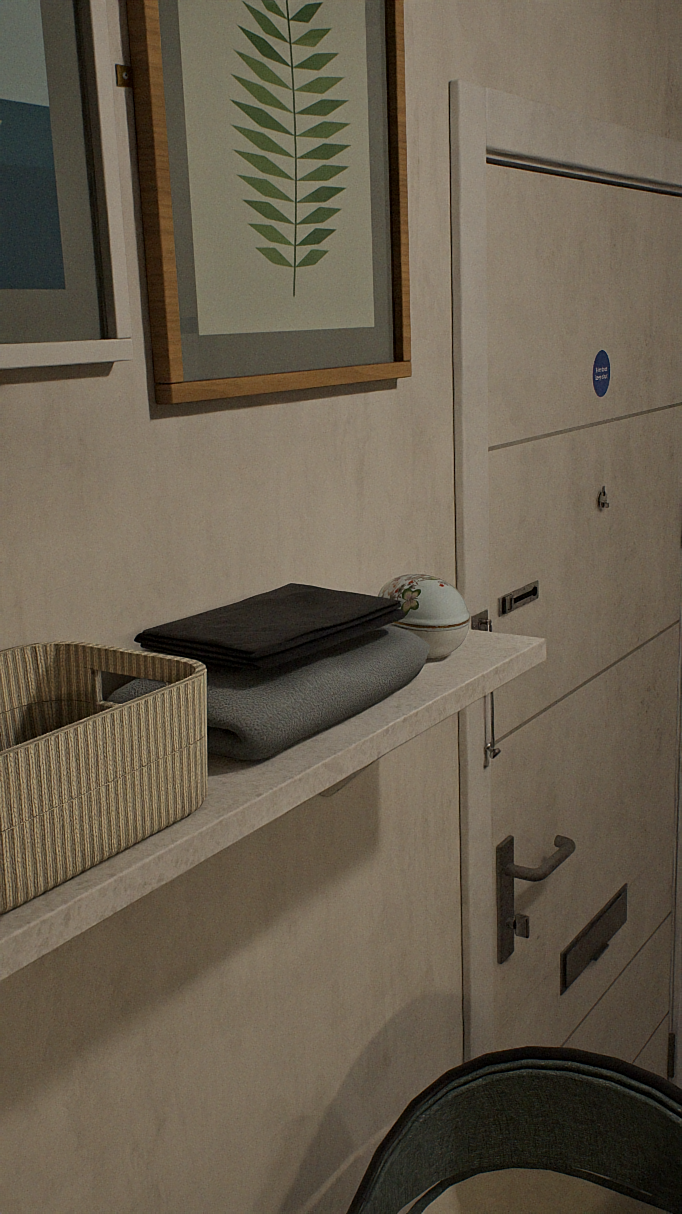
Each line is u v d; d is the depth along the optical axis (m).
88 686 0.954
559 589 1.879
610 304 1.933
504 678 1.225
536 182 1.672
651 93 1.977
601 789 2.117
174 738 0.834
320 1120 1.438
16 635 0.974
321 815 1.374
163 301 1.048
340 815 1.408
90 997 1.088
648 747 2.303
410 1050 1.611
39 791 0.735
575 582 1.929
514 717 1.788
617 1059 1.259
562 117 1.675
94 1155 1.114
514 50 1.574
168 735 0.828
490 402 1.624
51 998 1.048
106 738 0.777
